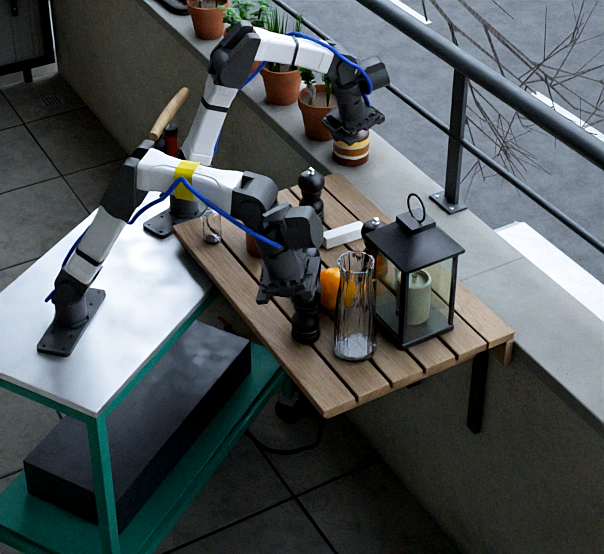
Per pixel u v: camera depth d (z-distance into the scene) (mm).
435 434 2709
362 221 2594
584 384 2188
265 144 3143
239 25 2547
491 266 2492
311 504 2880
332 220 2600
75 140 4334
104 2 4038
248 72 2523
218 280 2432
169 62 3628
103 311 2422
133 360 2295
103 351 2319
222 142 3409
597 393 2168
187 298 2453
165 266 2546
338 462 2992
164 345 2360
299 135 2953
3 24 4555
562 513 2324
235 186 2065
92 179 4112
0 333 2369
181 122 3668
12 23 4567
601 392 2170
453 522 2740
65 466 2566
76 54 4493
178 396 2743
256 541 2788
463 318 2315
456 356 2234
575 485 2259
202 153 2610
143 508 2593
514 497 2470
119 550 2396
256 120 3156
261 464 2989
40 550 2523
